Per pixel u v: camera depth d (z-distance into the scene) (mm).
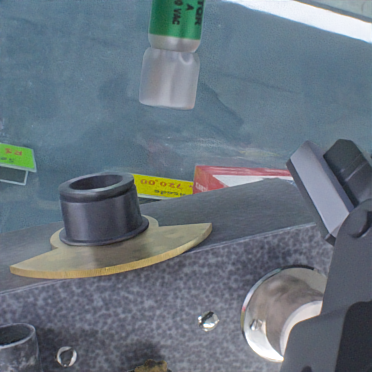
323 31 698
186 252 170
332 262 140
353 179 160
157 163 682
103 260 167
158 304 171
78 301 166
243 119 695
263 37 684
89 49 645
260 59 687
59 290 164
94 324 168
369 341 121
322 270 180
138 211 183
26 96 639
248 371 181
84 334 168
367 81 720
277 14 683
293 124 709
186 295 172
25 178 653
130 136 670
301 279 178
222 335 177
